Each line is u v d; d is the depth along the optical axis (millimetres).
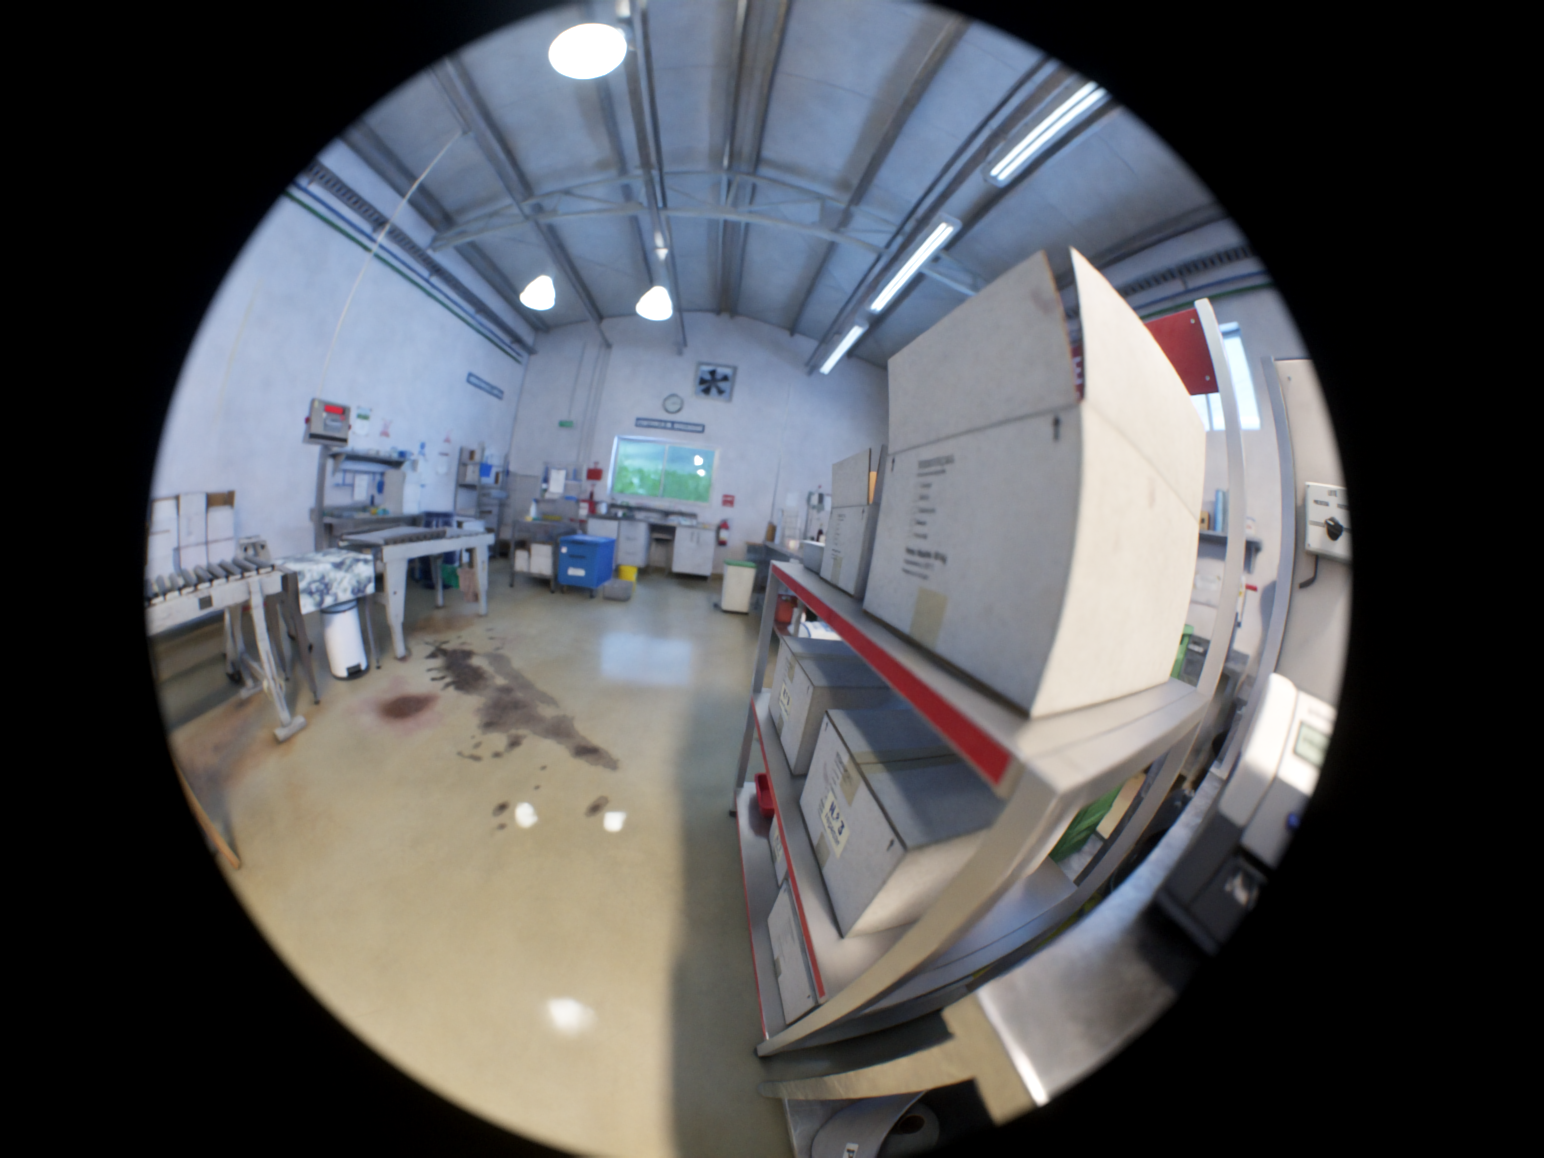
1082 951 52
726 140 1561
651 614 3486
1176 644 212
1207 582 985
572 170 1662
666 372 5454
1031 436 187
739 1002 406
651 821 1009
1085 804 110
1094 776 105
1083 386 137
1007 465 214
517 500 5551
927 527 322
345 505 2020
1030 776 123
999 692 203
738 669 2481
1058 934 396
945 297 3228
